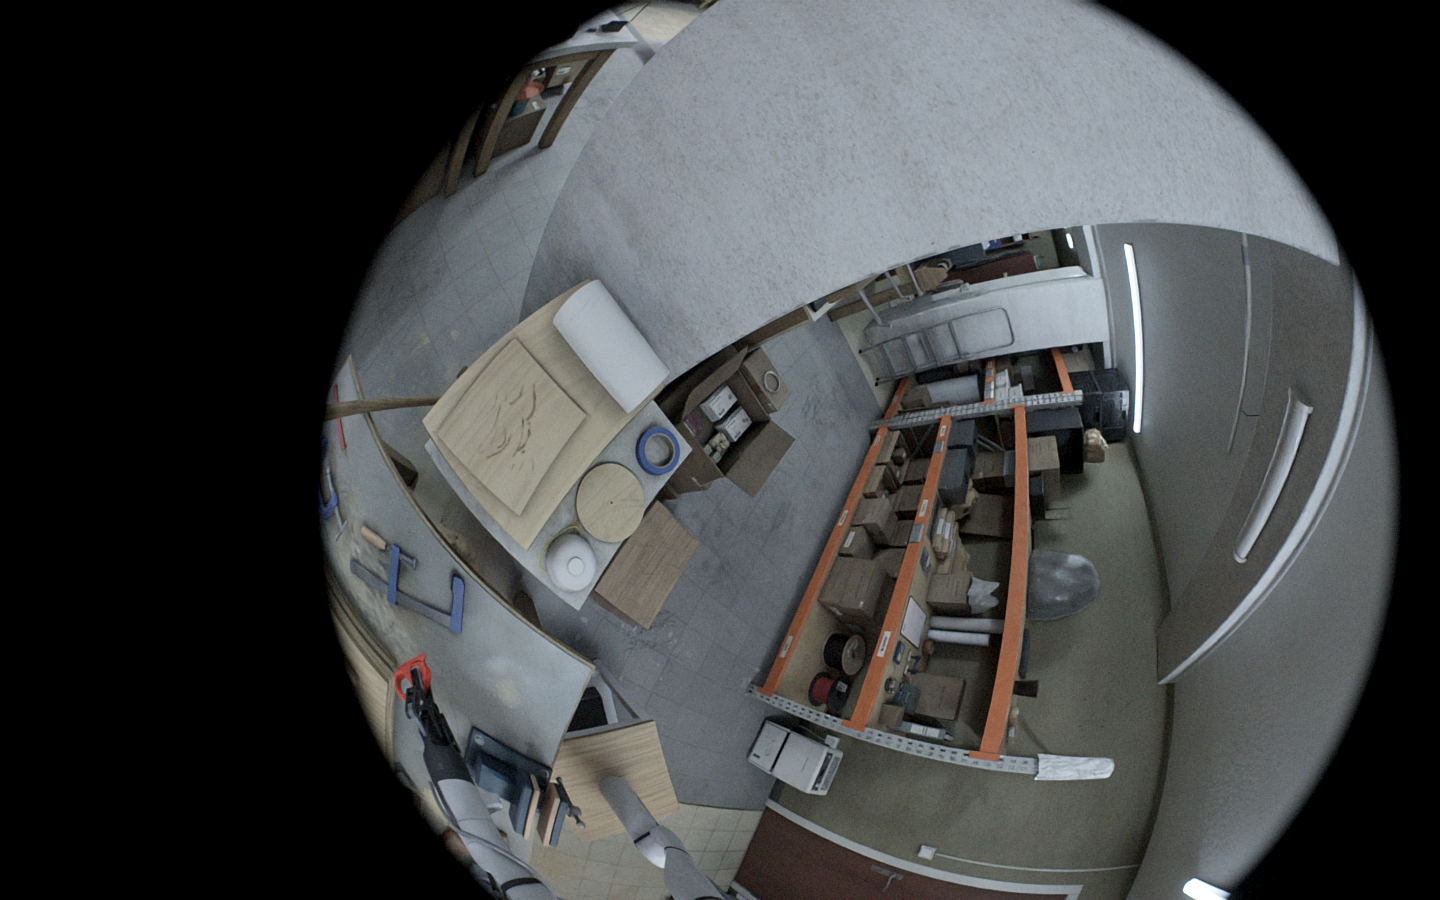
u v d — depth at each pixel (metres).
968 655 1.940
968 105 0.202
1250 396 0.556
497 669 0.298
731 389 1.282
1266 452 0.435
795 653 1.841
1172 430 1.398
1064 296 2.224
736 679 1.675
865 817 1.400
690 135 0.282
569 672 0.436
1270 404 0.381
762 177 0.347
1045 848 0.865
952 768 1.463
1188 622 0.967
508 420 0.321
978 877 0.881
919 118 0.236
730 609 1.716
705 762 1.366
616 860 0.645
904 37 0.125
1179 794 0.565
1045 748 1.311
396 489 0.147
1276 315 0.245
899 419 3.027
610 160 0.302
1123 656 1.423
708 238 0.445
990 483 2.677
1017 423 2.291
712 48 0.132
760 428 1.326
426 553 0.207
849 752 1.770
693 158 0.320
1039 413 2.332
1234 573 0.623
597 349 0.401
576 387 0.439
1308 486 0.246
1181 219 0.187
